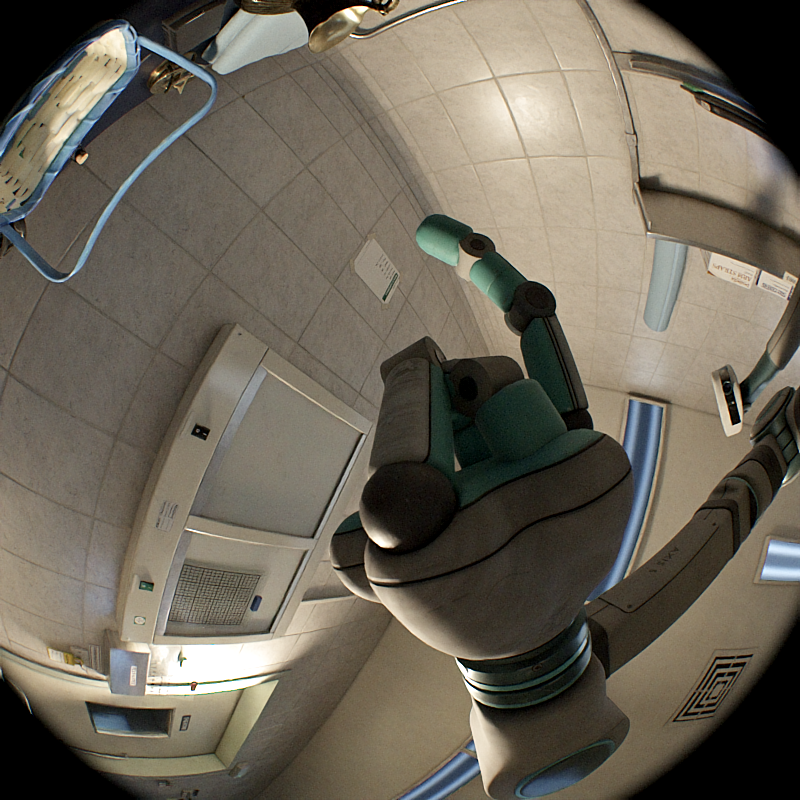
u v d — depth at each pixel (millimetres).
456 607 53
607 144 454
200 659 596
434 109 629
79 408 364
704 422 1078
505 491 71
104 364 399
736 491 120
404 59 466
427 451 70
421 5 245
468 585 53
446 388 98
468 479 79
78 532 354
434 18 287
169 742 442
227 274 569
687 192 382
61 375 323
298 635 960
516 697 61
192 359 553
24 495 245
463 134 686
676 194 418
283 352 734
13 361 223
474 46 353
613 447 62
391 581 59
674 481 1098
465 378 94
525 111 508
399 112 680
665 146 315
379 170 825
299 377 689
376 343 1001
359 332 929
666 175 396
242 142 475
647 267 741
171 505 480
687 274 623
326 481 841
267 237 618
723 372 261
